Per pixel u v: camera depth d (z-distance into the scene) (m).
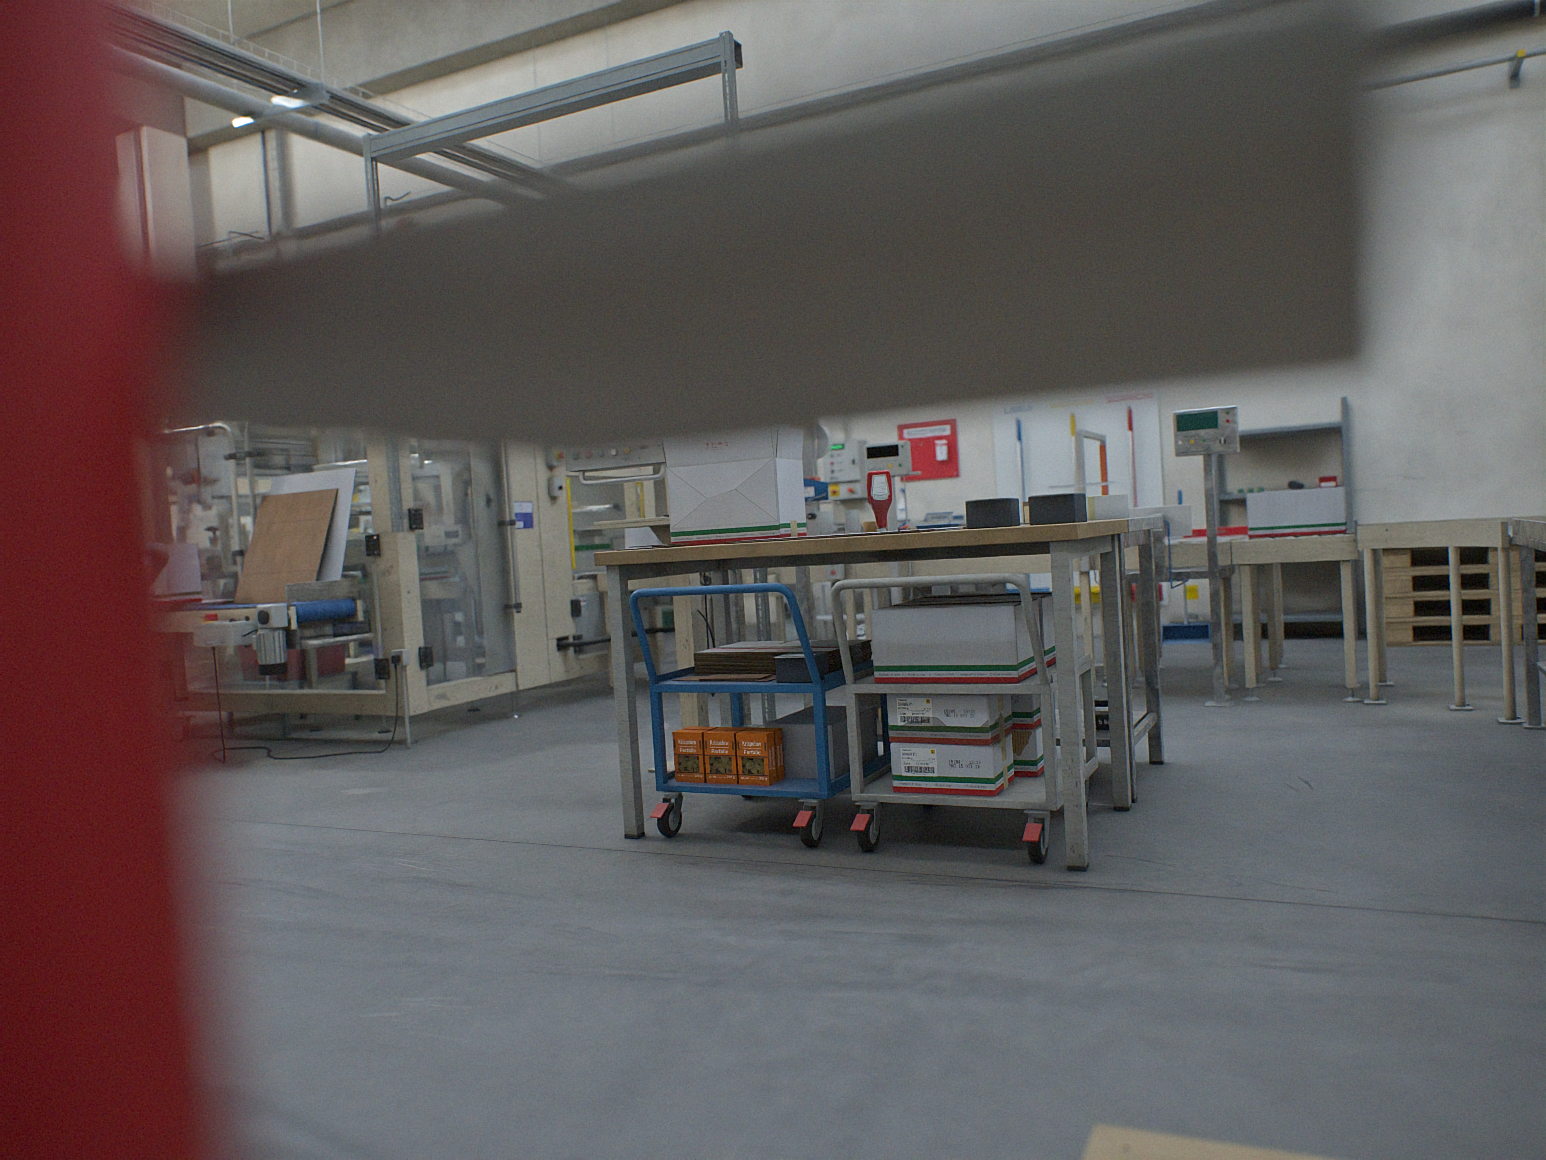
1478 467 7.209
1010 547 3.520
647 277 0.159
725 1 9.331
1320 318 0.231
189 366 0.205
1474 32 7.085
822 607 8.891
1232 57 0.108
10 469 0.142
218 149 12.026
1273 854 2.891
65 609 0.146
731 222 0.134
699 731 3.465
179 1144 0.155
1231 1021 1.967
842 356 0.241
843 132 0.125
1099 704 3.758
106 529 0.149
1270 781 3.657
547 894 2.940
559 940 2.588
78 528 0.147
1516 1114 1.617
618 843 3.400
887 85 0.123
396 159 5.318
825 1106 1.763
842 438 9.101
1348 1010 1.981
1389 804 3.293
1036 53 0.116
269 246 0.165
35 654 0.143
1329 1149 1.559
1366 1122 1.621
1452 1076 1.734
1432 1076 1.738
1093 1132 1.367
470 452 0.411
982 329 0.219
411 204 0.153
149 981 0.152
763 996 2.200
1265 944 2.302
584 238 0.141
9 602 0.142
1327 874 2.710
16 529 0.142
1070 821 2.855
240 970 2.524
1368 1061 1.797
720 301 0.178
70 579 0.146
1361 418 7.481
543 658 6.315
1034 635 2.878
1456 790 3.402
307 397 0.252
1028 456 8.446
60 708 0.145
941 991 2.171
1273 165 0.125
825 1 8.950
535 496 6.310
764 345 0.221
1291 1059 1.819
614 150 0.138
